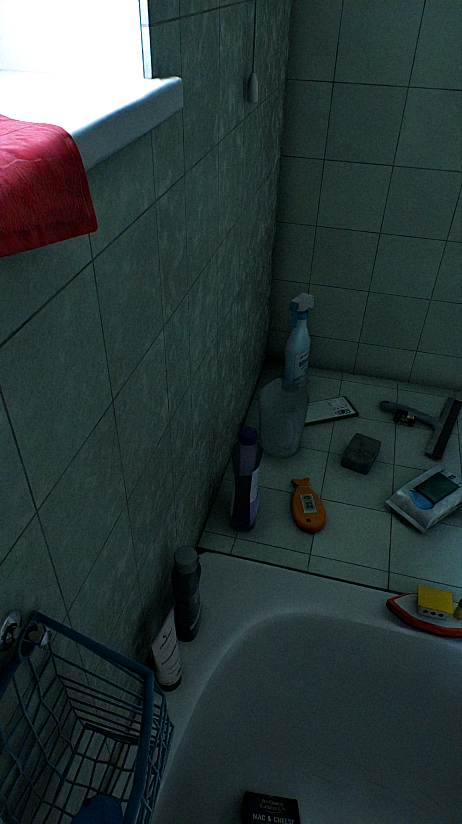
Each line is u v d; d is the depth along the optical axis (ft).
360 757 3.693
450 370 4.876
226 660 3.107
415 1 3.412
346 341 4.961
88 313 1.574
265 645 3.343
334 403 4.738
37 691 1.682
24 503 1.415
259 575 3.456
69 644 1.858
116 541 2.127
